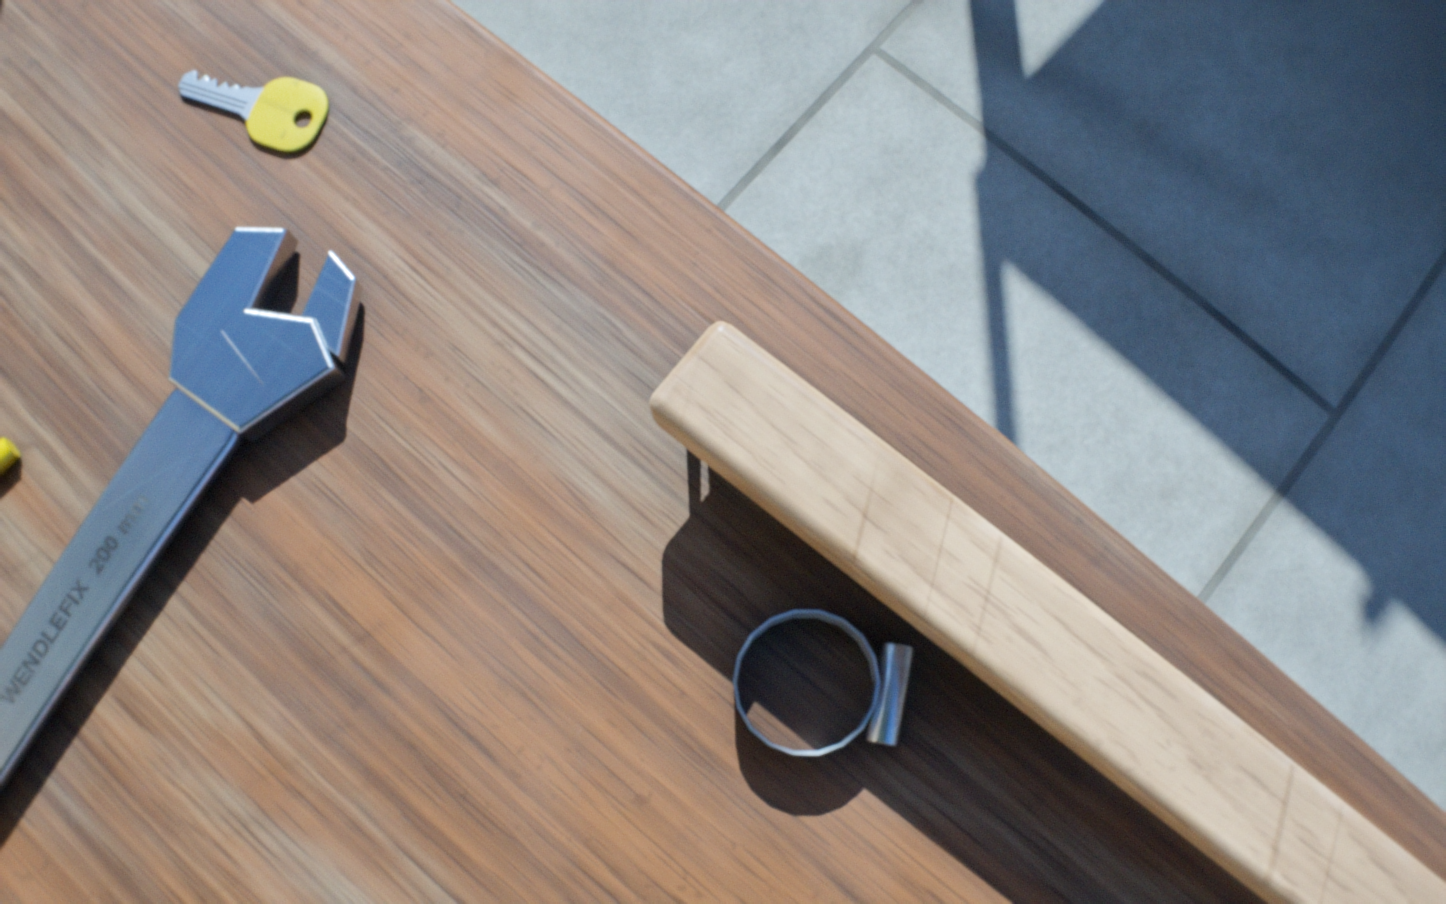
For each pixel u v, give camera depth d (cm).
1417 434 129.2
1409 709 123.3
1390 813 35.1
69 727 36.2
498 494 37.5
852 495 33.3
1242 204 134.8
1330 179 135.3
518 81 40.3
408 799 35.7
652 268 38.9
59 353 38.7
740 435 33.6
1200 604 36.5
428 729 36.1
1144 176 135.6
